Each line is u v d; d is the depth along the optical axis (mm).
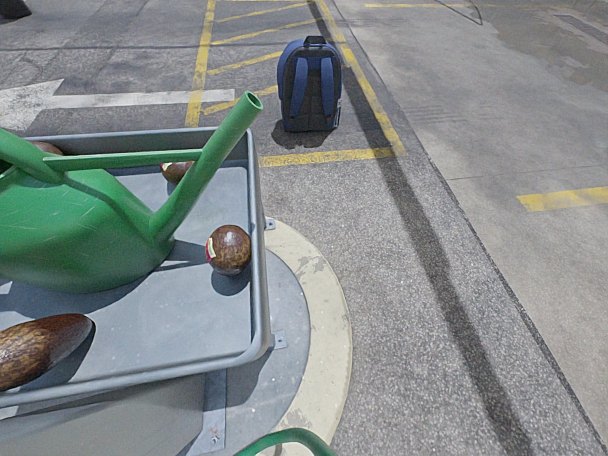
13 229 221
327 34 1971
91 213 254
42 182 226
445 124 1367
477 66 1777
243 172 504
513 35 2135
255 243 318
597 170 1213
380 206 1028
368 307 796
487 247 939
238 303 360
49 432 197
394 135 1287
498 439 628
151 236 343
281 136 1248
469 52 1903
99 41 1720
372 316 781
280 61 996
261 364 569
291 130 1250
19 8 1850
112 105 1325
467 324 781
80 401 323
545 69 1801
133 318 342
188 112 1315
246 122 214
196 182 268
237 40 1835
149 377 234
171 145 459
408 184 1104
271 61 1680
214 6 2195
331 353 589
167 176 414
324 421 518
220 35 1870
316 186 1073
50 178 227
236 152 501
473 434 631
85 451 227
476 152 1246
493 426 642
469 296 832
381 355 721
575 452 621
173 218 317
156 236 344
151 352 320
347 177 1111
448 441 621
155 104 1348
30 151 209
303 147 1209
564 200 1091
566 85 1681
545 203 1077
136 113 1297
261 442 381
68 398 519
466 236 965
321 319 631
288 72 982
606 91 1658
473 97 1538
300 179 1091
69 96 1347
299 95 1020
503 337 764
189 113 1318
